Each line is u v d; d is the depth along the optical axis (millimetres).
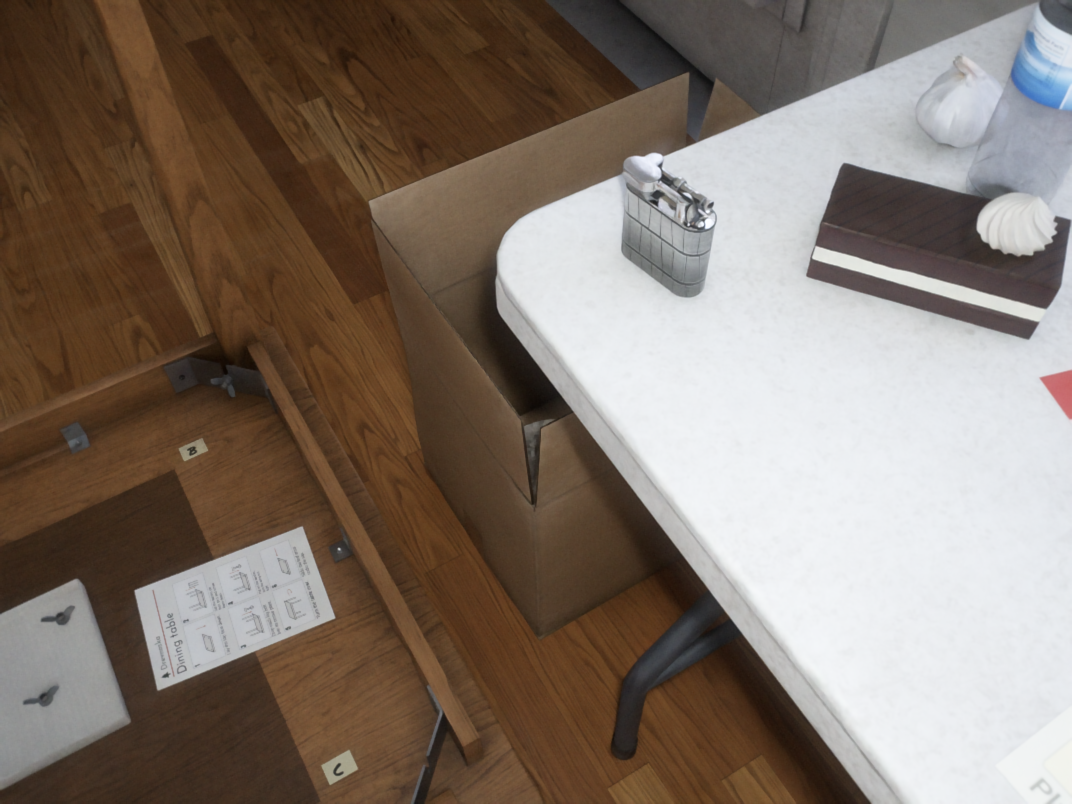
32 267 1597
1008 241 490
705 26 1787
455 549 1283
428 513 1315
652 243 530
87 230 1646
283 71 1900
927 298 524
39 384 1454
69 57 1937
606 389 504
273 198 1686
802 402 497
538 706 1159
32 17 2021
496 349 1259
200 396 1409
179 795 1083
